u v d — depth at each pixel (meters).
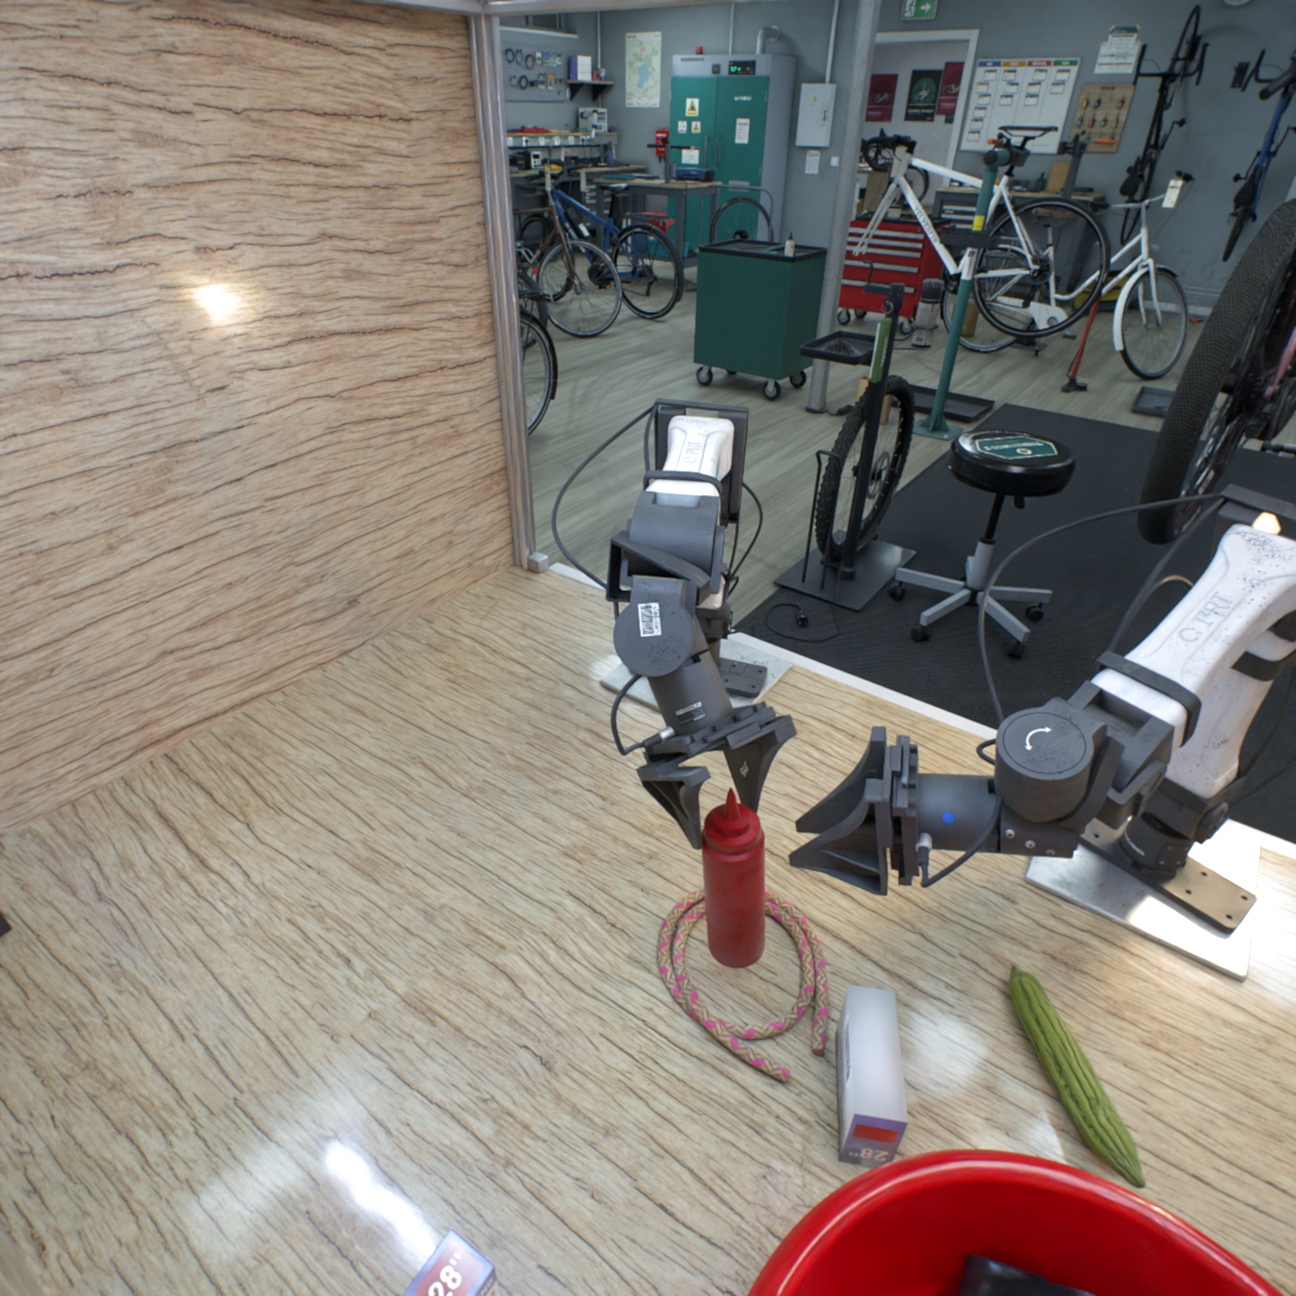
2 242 0.730
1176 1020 0.748
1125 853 0.882
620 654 0.566
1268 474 3.938
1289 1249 0.597
